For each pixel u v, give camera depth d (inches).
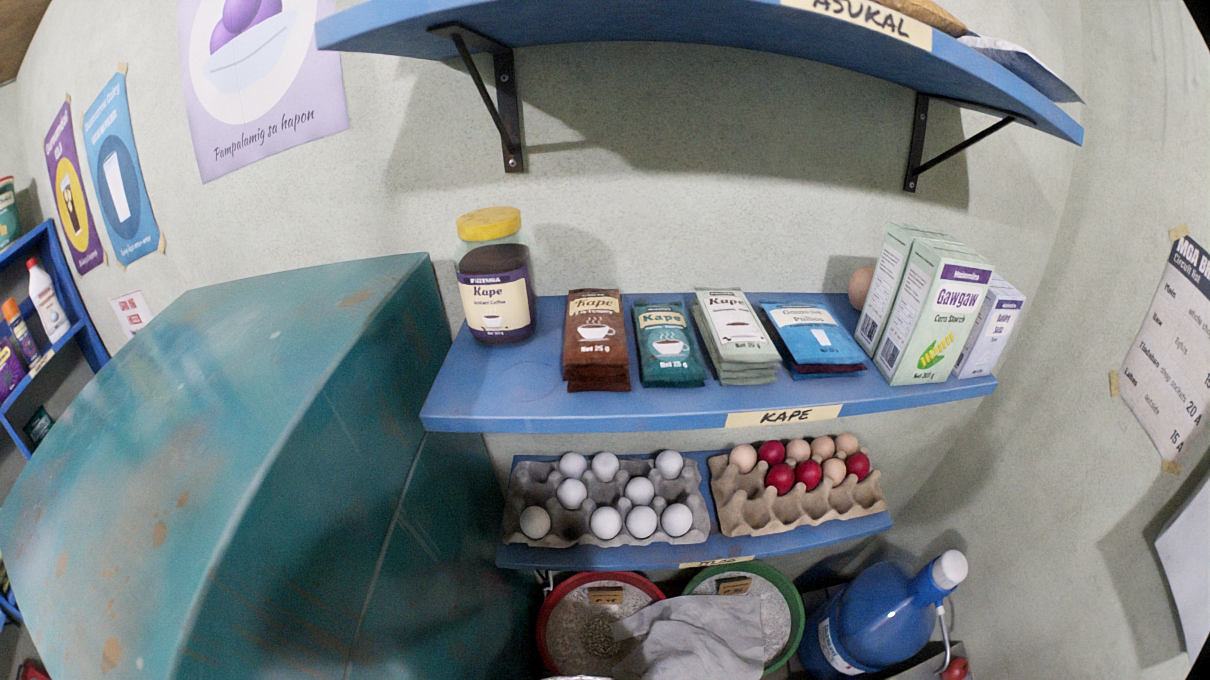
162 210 14.56
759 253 16.87
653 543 19.64
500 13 6.65
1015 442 18.19
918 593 19.06
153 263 16.70
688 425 12.05
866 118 12.61
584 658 27.99
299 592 6.50
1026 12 6.00
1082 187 9.87
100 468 5.22
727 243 16.68
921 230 10.83
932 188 13.90
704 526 19.61
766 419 11.88
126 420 7.07
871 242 16.04
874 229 15.63
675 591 37.59
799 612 27.30
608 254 17.22
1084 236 10.68
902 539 31.43
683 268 17.50
